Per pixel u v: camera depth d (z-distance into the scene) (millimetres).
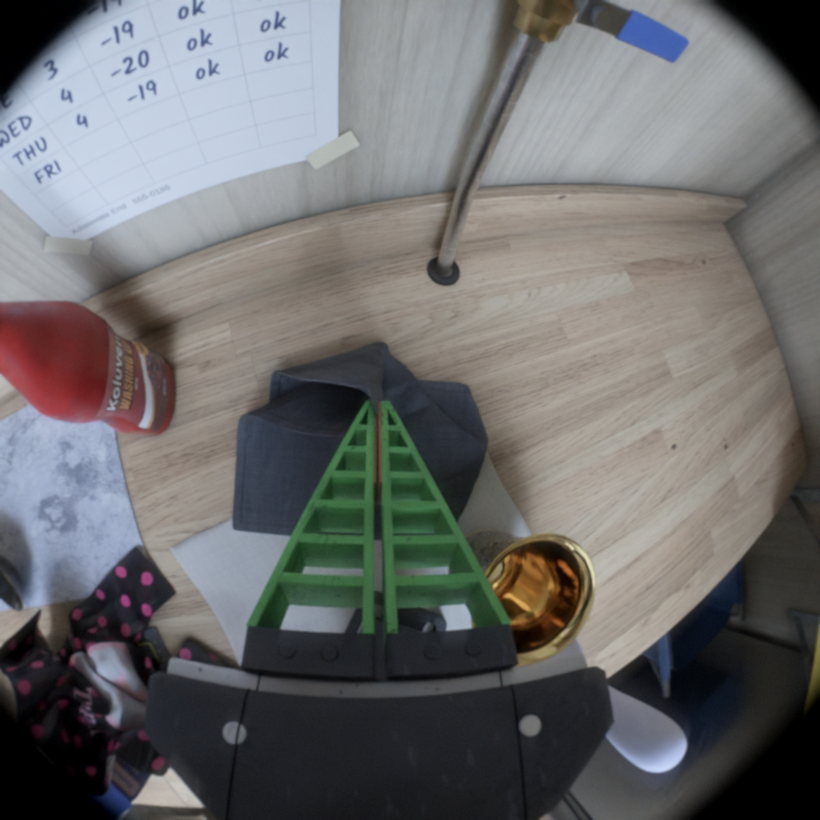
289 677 73
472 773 51
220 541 264
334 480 132
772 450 389
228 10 82
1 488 223
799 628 374
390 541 108
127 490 257
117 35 65
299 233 252
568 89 182
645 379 359
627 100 194
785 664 369
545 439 325
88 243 169
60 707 124
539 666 79
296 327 309
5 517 218
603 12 73
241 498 274
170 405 269
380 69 146
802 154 253
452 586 98
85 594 226
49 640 204
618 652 295
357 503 121
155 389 243
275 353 302
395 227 289
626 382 353
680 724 428
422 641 81
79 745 120
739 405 386
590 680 68
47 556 224
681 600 317
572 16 91
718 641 590
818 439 385
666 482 340
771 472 381
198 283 256
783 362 435
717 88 165
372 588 93
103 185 138
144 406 228
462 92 176
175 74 101
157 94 106
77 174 119
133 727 163
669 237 421
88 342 160
